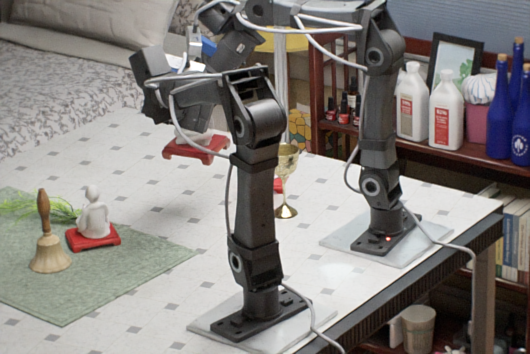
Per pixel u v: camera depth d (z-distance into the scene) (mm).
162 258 2861
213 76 2425
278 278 2584
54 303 2709
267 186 2511
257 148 2469
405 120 3695
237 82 2450
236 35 2856
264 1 2799
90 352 2547
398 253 2826
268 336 2553
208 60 2889
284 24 2796
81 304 2701
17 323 2653
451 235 2912
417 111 3661
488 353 3165
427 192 3106
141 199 3133
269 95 2463
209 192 3152
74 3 4248
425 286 2790
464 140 3696
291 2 2781
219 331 2560
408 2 4023
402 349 3989
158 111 2702
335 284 2741
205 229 2983
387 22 2765
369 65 2726
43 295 2739
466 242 2887
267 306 2574
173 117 2570
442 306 4267
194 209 3075
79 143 3441
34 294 2744
